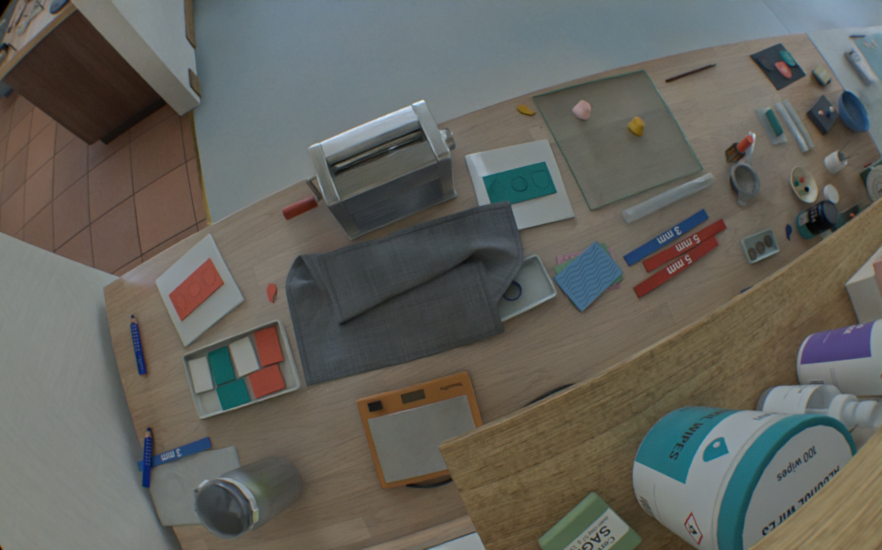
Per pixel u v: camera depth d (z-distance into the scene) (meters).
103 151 1.861
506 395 0.711
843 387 0.253
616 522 0.287
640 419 0.316
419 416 0.686
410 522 0.674
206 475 0.691
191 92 1.781
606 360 0.716
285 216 0.745
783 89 0.815
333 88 1.847
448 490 0.684
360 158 0.674
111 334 0.749
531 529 0.303
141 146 1.847
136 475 0.693
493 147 0.792
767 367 0.318
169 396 0.723
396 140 0.676
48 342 0.585
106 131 1.770
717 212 0.758
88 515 0.506
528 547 0.300
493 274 0.730
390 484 0.667
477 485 0.311
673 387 0.319
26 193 1.856
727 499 0.173
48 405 0.529
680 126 0.794
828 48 0.849
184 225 1.750
